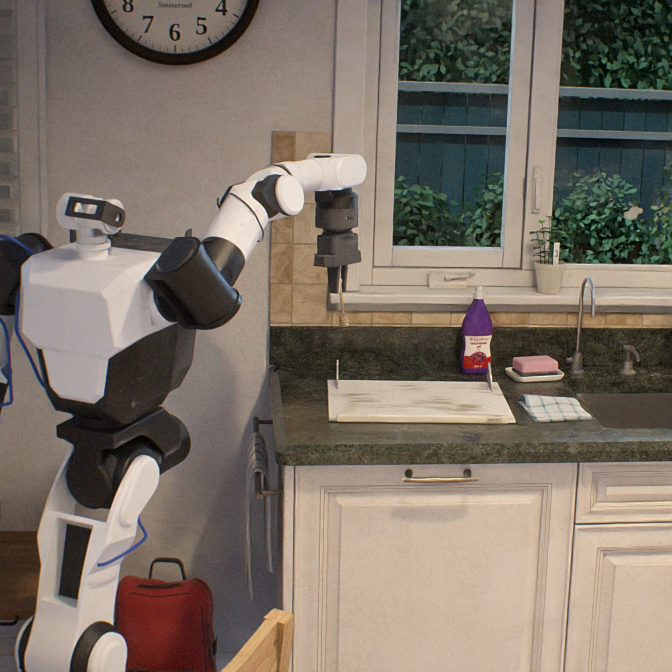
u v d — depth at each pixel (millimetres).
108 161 3248
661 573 3033
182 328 2579
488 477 2915
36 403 3355
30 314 2419
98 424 2489
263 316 3395
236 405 3436
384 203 3453
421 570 2939
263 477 3491
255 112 3277
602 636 3055
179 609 3303
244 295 3375
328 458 2815
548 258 3474
